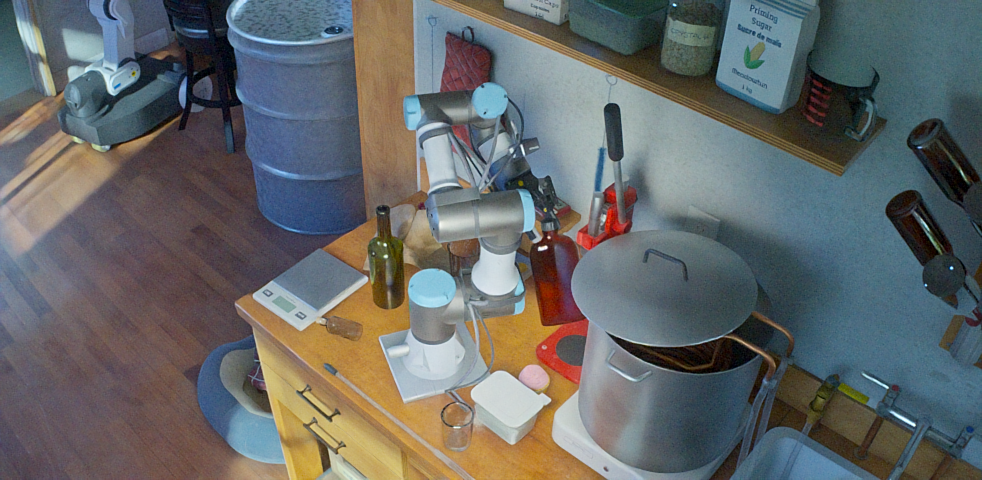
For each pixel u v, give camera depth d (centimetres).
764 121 122.2
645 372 127.7
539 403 155.1
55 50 408.2
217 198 351.4
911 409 147.3
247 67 295.0
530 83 174.4
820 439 159.6
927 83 117.9
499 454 154.7
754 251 155.9
